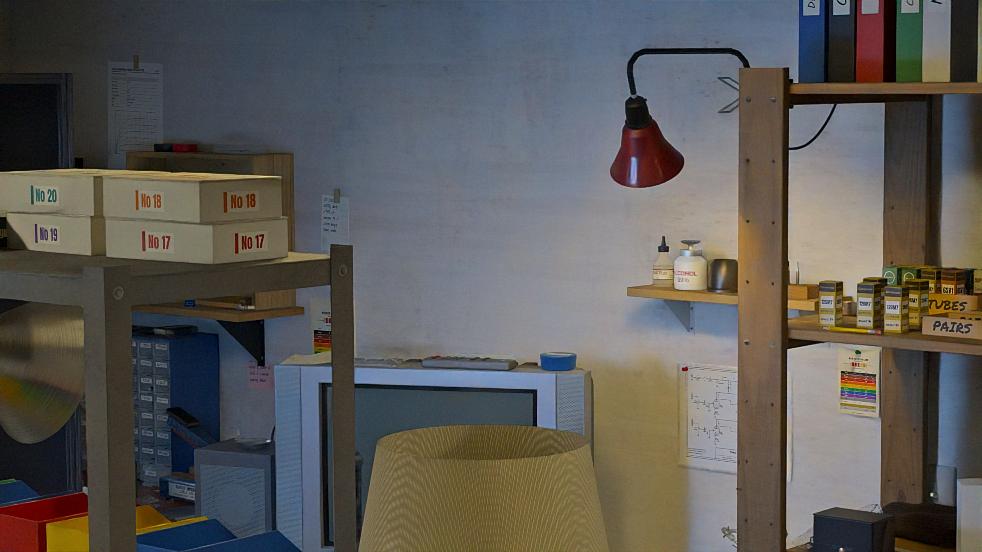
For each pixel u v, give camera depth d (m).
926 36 3.534
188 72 5.293
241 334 5.138
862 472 4.093
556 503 1.464
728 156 4.244
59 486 4.143
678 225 4.338
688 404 4.353
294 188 5.073
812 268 4.134
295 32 5.032
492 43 4.631
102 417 2.149
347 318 2.390
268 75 5.103
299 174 5.058
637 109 3.565
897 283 3.831
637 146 3.590
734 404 4.278
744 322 3.633
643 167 3.598
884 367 3.998
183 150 5.193
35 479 4.193
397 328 4.882
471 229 4.710
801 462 4.183
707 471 4.335
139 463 5.322
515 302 4.641
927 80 3.538
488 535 1.445
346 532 2.408
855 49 3.638
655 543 4.436
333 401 2.381
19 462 4.224
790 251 4.164
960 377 3.939
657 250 4.377
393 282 4.880
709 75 4.260
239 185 2.319
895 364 3.982
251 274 2.282
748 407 3.640
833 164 4.086
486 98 4.653
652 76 4.353
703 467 4.336
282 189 5.044
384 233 4.887
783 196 3.566
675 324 4.361
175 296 2.205
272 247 2.363
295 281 2.330
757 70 3.578
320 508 4.204
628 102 3.570
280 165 5.035
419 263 4.822
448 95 4.726
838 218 4.087
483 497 1.447
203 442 4.927
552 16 4.515
